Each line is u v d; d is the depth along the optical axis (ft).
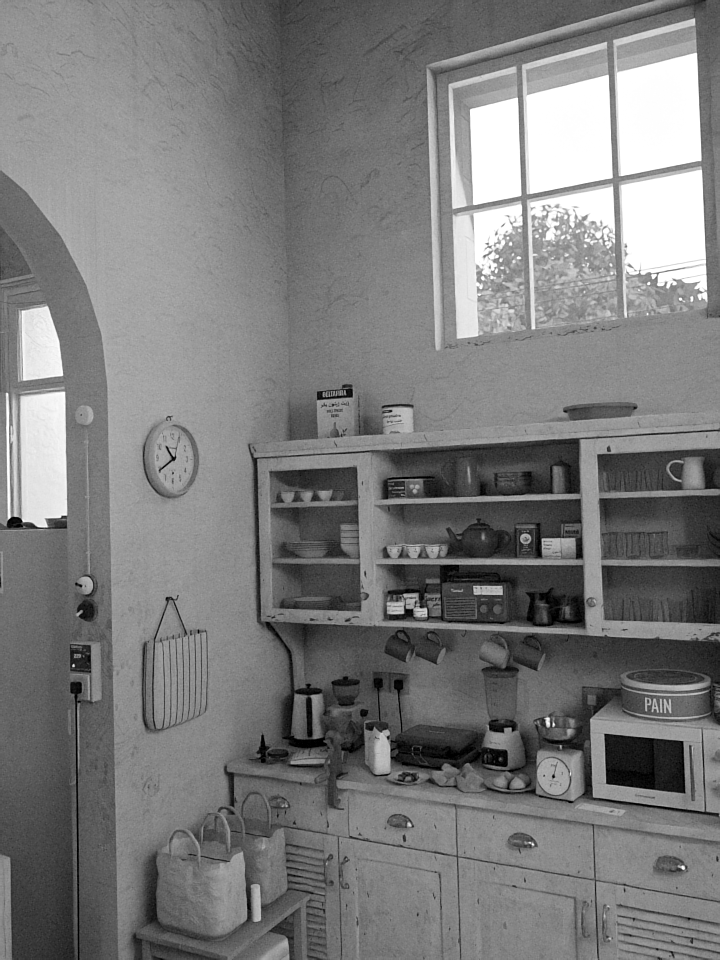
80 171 9.761
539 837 9.582
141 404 10.457
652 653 10.755
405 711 12.294
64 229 9.523
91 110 9.946
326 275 13.014
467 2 12.037
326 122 13.059
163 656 10.213
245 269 12.417
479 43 11.945
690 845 8.858
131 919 9.963
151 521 10.523
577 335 11.252
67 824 10.519
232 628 11.812
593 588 10.056
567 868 9.434
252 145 12.696
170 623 10.741
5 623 11.075
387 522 11.806
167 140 11.068
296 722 12.224
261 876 10.222
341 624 11.590
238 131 12.409
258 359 12.603
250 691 12.105
